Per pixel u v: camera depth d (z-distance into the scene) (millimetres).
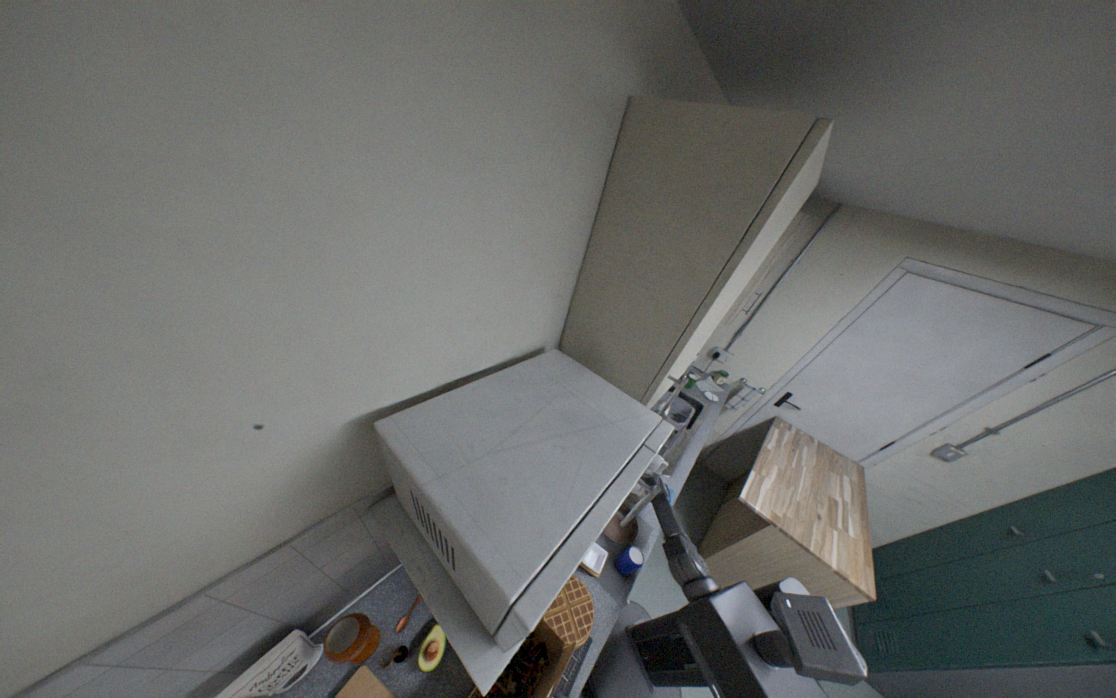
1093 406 1270
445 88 274
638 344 615
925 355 1546
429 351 450
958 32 336
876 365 1686
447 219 349
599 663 1235
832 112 604
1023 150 539
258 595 468
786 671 627
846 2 339
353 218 279
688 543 866
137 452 260
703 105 398
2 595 248
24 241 168
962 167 684
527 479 382
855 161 851
